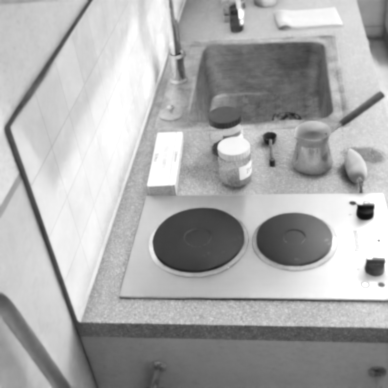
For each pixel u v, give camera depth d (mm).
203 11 2089
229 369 1073
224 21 1989
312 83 1892
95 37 1138
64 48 975
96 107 1140
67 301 995
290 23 1907
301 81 1900
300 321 985
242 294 1035
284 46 1839
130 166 1379
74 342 1033
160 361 1074
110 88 1234
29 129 837
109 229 1209
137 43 1469
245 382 1094
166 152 1360
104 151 1188
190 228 1167
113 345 1061
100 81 1166
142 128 1505
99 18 1164
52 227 917
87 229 1080
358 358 1017
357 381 1059
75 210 1019
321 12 1968
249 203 1227
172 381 1115
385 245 1096
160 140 1402
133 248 1153
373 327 962
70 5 1030
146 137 1475
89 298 1068
